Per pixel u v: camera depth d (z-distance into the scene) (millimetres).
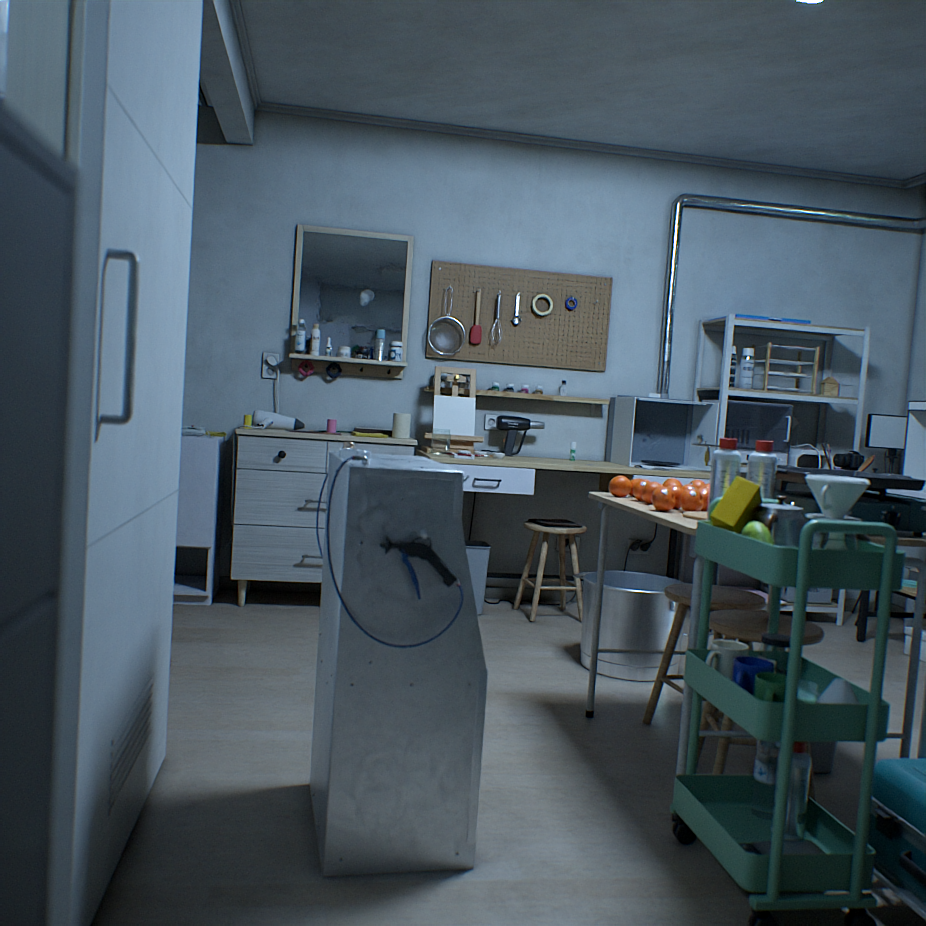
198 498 3968
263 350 4369
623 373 4668
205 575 4403
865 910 1735
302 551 4055
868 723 1699
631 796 2314
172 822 2003
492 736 2671
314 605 4201
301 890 1763
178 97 1958
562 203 4551
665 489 2409
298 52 3620
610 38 3279
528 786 2331
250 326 4351
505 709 2922
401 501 1796
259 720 2668
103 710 1581
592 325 4604
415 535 1808
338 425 4453
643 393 4693
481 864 1913
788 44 3224
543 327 4564
